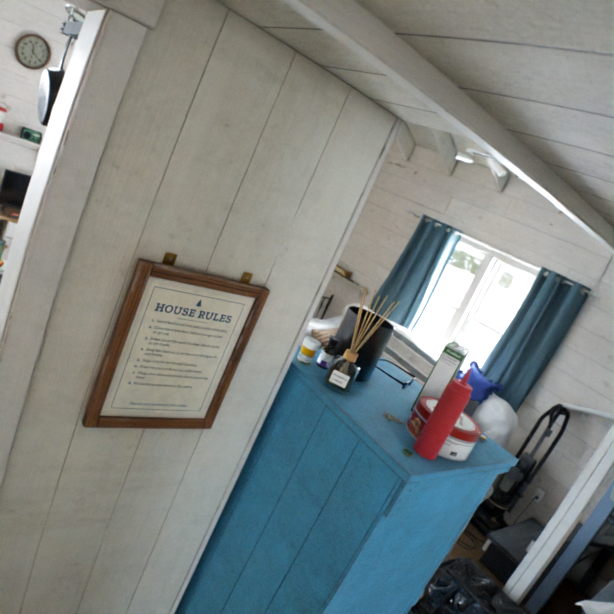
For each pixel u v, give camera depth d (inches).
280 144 36.08
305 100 35.62
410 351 185.22
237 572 48.58
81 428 36.95
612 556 137.11
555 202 37.65
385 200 228.23
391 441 40.42
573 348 157.28
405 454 39.04
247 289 39.13
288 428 46.72
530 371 161.81
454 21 18.00
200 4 28.75
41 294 30.55
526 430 163.92
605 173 28.30
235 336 40.95
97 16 27.12
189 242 35.44
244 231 37.62
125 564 46.10
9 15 153.68
